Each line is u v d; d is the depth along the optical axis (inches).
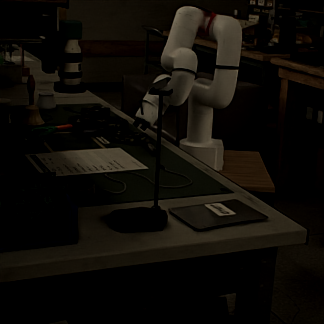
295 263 131.28
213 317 89.10
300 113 281.28
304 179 187.46
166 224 52.43
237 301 96.34
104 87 311.97
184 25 75.73
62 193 47.58
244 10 329.11
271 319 109.13
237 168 82.72
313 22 208.10
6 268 43.79
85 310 52.33
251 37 195.50
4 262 44.27
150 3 309.27
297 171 195.03
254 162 85.81
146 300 54.29
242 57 187.50
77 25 71.65
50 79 119.03
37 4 334.30
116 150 72.93
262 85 178.15
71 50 72.11
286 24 178.67
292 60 164.52
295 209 162.41
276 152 177.09
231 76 75.97
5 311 82.59
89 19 300.25
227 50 74.89
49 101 92.11
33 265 44.48
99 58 307.21
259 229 52.34
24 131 75.07
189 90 76.25
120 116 91.13
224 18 75.19
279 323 107.98
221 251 50.16
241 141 167.24
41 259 45.01
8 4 43.89
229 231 51.62
